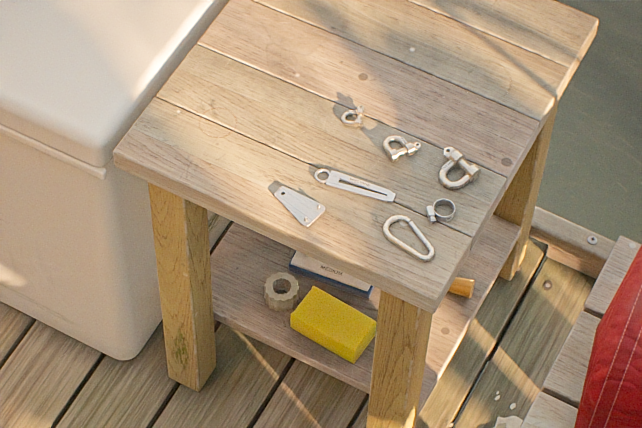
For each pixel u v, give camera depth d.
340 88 2.104
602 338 1.841
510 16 2.172
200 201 2.037
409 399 2.238
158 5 2.186
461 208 2.000
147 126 2.072
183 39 2.163
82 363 2.589
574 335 2.078
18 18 2.177
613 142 4.159
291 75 2.116
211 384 2.566
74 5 2.188
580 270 2.669
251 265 2.491
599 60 4.311
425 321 2.092
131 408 2.545
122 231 2.300
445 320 2.436
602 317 1.945
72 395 2.561
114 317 2.472
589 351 2.065
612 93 4.248
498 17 2.171
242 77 2.115
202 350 2.476
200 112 2.084
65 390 2.563
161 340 2.610
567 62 2.128
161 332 2.618
